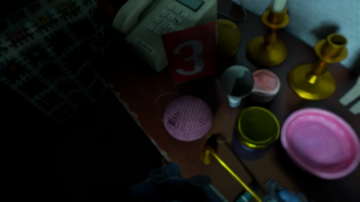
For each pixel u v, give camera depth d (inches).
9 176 49.21
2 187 48.16
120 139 50.39
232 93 15.36
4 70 34.10
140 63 22.13
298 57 20.19
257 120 14.33
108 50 23.59
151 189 6.97
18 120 56.44
